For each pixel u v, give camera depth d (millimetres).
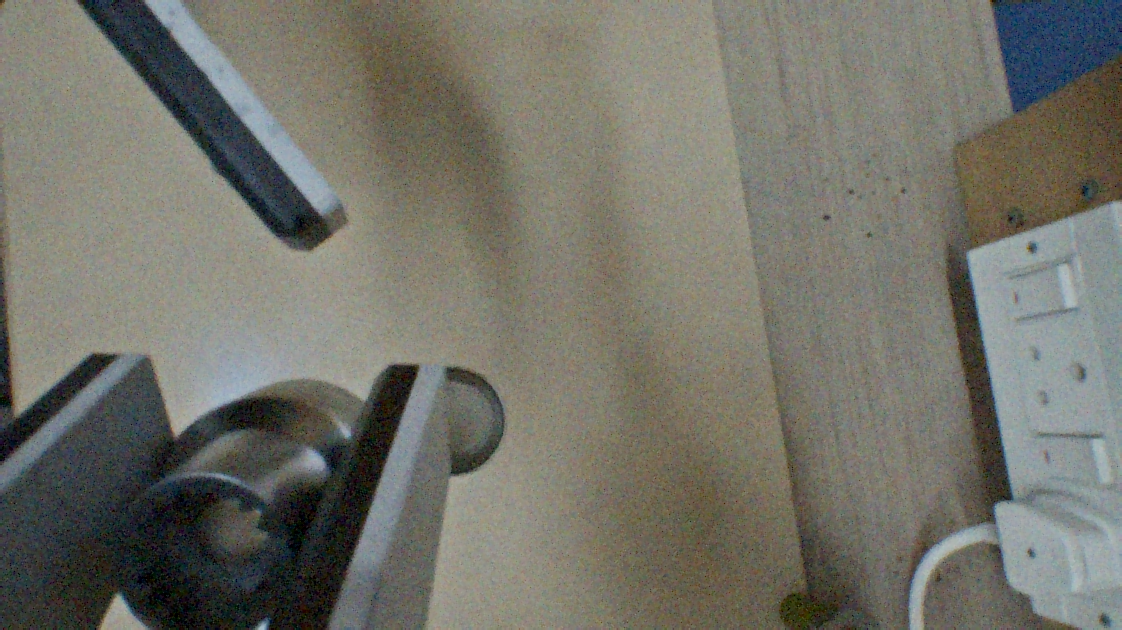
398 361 405
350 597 67
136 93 408
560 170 424
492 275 414
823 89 444
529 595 398
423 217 414
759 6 446
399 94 420
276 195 96
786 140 439
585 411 411
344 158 414
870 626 349
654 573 405
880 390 428
